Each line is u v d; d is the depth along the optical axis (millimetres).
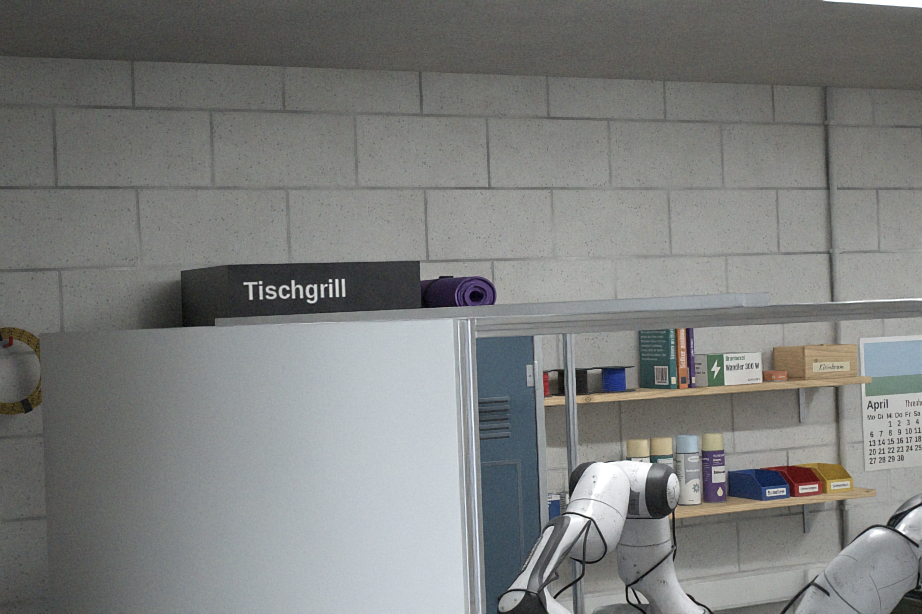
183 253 4026
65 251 3891
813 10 3653
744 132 4828
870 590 2268
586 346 4558
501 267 4439
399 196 4302
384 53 4015
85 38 3645
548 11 3538
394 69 4281
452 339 1580
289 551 1988
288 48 3886
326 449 1873
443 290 3988
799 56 4332
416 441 1659
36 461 3849
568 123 4547
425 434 1640
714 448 4596
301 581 1956
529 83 4492
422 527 1653
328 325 1855
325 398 1870
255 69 4124
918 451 5109
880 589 2267
